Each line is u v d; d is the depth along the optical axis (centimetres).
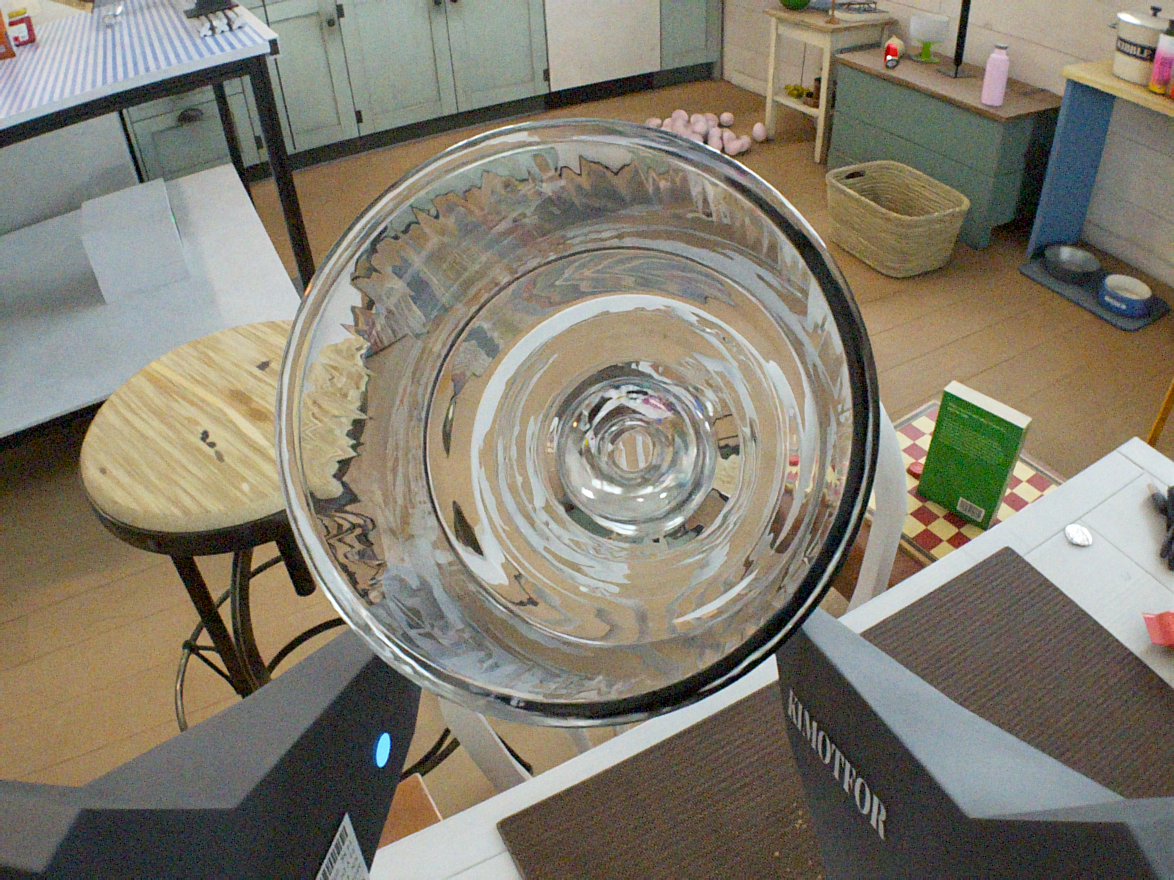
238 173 295.6
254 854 7.2
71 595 163.4
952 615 58.9
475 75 352.5
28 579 167.3
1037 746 49.8
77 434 208.0
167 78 151.4
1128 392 196.7
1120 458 70.9
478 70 351.9
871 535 82.4
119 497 73.9
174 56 156.9
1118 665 53.8
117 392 87.7
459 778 129.8
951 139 251.3
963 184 253.8
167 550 73.2
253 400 84.8
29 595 163.5
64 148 272.9
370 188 322.8
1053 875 5.4
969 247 259.9
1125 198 242.1
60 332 205.5
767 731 52.9
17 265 243.3
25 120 140.6
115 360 191.9
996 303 232.4
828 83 297.5
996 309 229.8
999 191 247.4
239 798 7.0
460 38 339.1
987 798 6.9
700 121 334.5
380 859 47.5
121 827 5.3
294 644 127.7
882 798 8.3
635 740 53.3
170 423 82.6
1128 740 49.1
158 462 77.7
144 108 293.8
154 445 79.8
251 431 80.7
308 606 159.5
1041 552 63.1
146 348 195.1
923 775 7.4
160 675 147.1
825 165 316.9
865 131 284.3
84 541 176.1
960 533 113.9
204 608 107.1
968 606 59.4
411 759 132.9
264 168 336.6
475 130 368.6
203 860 6.3
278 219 306.3
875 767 8.5
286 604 160.1
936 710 8.5
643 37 377.6
